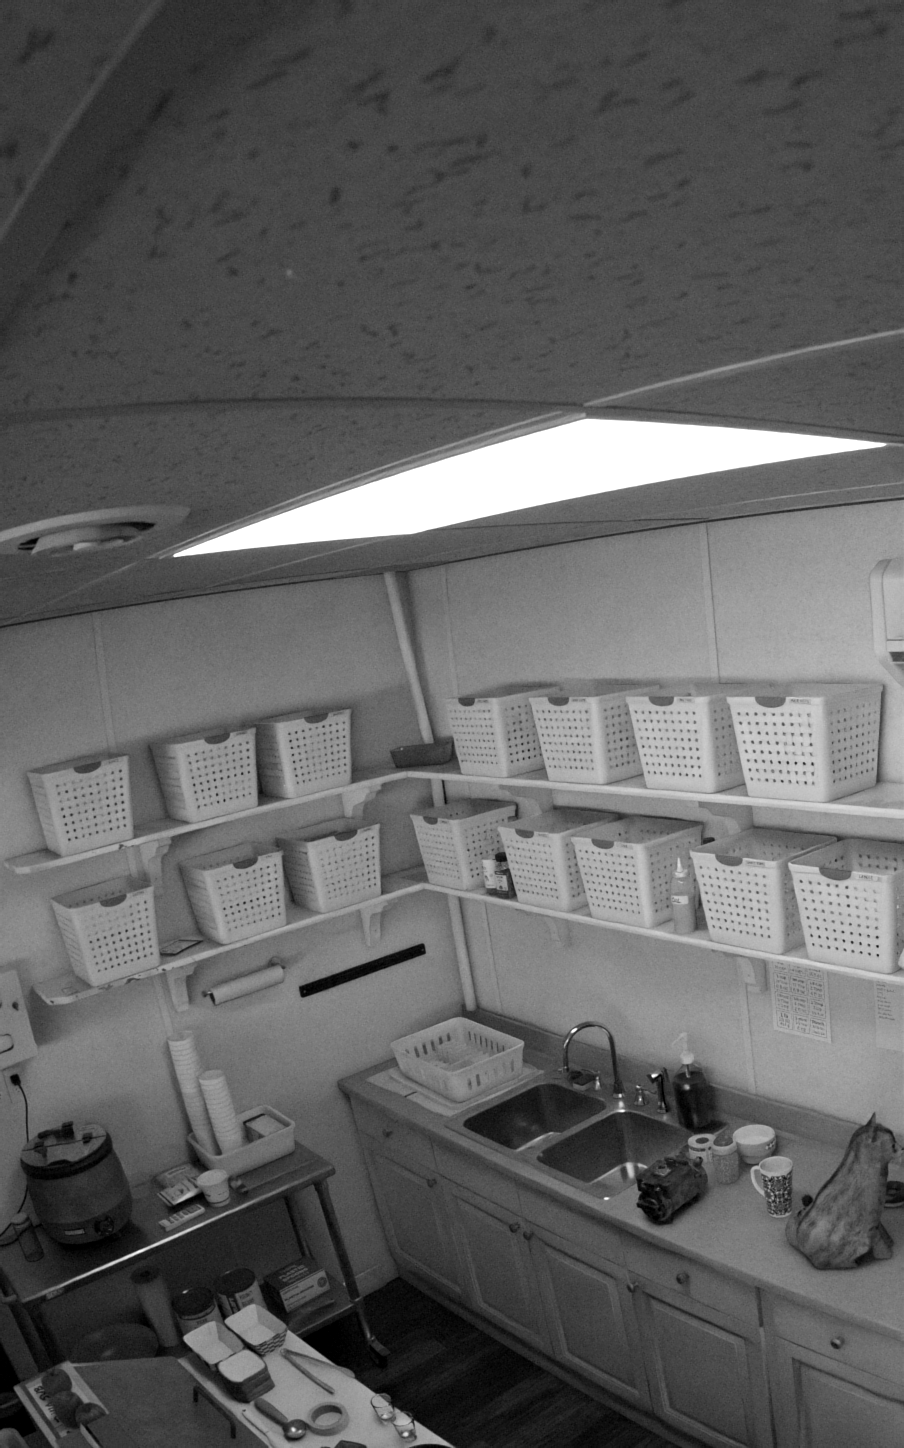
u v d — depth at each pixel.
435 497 1.548
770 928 2.742
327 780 3.390
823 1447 2.585
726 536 2.883
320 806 3.649
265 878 3.221
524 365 0.759
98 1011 3.015
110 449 0.758
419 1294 3.885
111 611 2.952
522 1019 3.987
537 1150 3.216
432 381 0.766
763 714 2.590
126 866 3.078
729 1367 2.738
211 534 1.544
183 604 3.152
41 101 0.218
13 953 2.773
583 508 2.157
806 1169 3.024
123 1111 3.088
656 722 2.815
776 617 2.843
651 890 3.016
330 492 1.305
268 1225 3.536
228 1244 3.401
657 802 3.273
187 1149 3.280
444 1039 3.938
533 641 3.466
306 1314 3.280
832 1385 2.499
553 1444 3.062
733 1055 3.321
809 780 2.564
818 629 2.770
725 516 2.841
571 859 3.229
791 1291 2.467
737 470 1.700
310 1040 3.671
